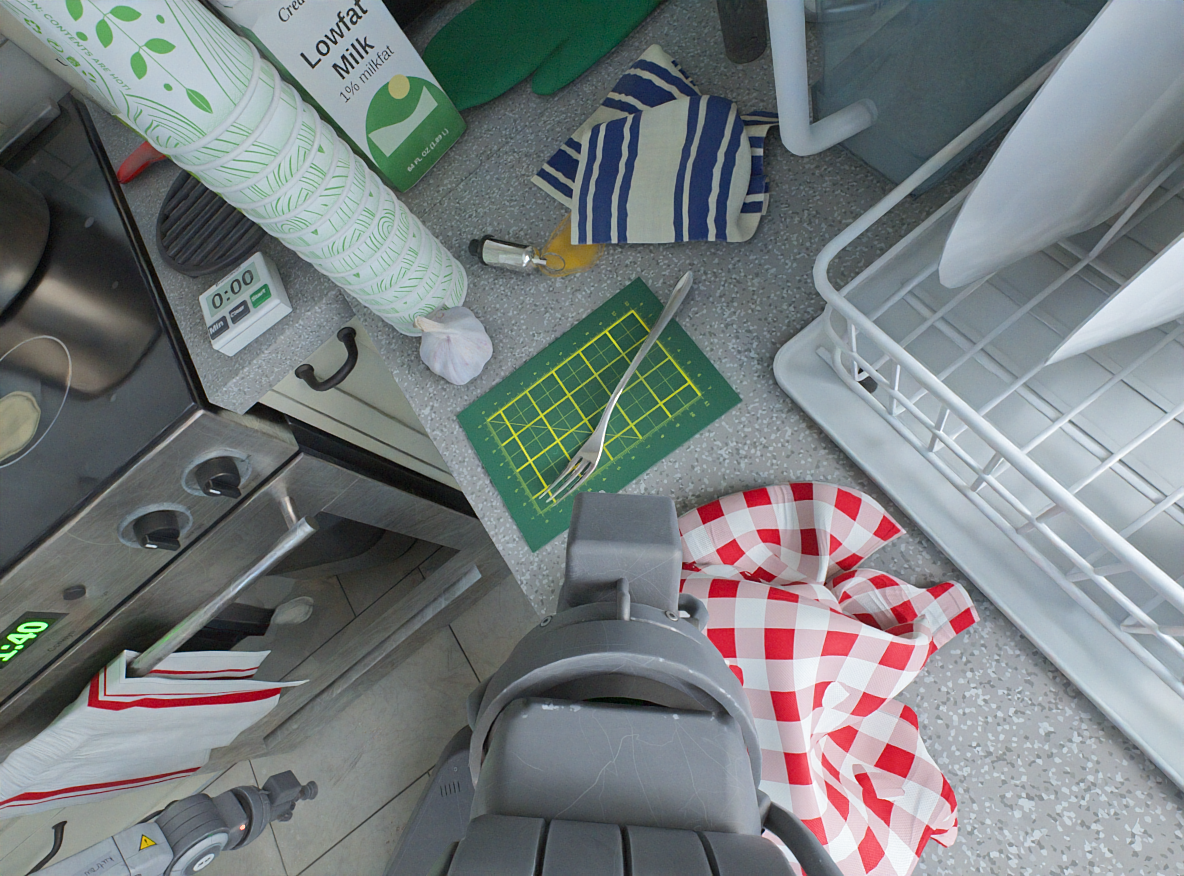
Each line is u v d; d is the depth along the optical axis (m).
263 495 0.742
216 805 0.778
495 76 0.596
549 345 0.502
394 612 1.171
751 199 0.474
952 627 0.354
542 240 0.539
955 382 0.395
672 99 0.519
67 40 0.294
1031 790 0.326
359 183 0.426
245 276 0.614
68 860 0.645
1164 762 0.304
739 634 0.315
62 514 0.620
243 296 0.606
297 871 1.392
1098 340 0.256
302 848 1.404
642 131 0.496
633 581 0.175
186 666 0.850
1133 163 0.251
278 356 0.619
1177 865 0.302
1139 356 0.347
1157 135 0.238
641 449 0.450
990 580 0.357
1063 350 0.257
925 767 0.327
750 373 0.444
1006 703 0.340
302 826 1.420
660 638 0.147
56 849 1.116
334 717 1.413
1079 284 0.390
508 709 0.135
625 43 0.580
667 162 0.488
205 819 0.735
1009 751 0.334
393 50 0.516
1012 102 0.308
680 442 0.442
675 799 0.124
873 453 0.398
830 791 0.305
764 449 0.425
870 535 0.358
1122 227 0.370
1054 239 0.301
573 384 0.484
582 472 0.459
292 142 0.371
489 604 1.441
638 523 0.184
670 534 0.179
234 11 0.437
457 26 0.635
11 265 0.742
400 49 0.519
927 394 0.398
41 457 0.657
